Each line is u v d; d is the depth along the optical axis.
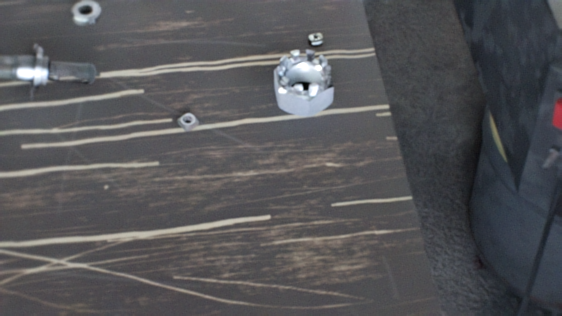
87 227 0.970
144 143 1.024
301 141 1.027
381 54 2.292
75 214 0.977
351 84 1.068
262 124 1.038
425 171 2.121
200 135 1.030
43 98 1.053
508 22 1.220
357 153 1.020
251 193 0.993
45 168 1.006
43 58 1.042
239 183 0.999
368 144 1.026
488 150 1.853
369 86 1.067
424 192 2.093
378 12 2.361
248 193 0.993
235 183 0.999
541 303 1.941
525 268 1.908
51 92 1.058
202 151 1.019
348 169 1.010
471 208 2.028
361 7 1.128
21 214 0.977
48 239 0.962
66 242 0.960
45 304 0.925
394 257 0.956
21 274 0.941
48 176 1.001
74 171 1.004
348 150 1.022
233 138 1.028
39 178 0.999
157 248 0.958
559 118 1.113
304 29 1.109
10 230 0.967
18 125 1.034
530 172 1.220
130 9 1.122
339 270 0.948
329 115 1.046
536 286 1.922
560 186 1.190
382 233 0.970
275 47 1.094
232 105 1.051
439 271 1.993
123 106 1.049
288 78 1.053
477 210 1.978
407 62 2.280
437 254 2.014
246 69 1.077
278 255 0.956
